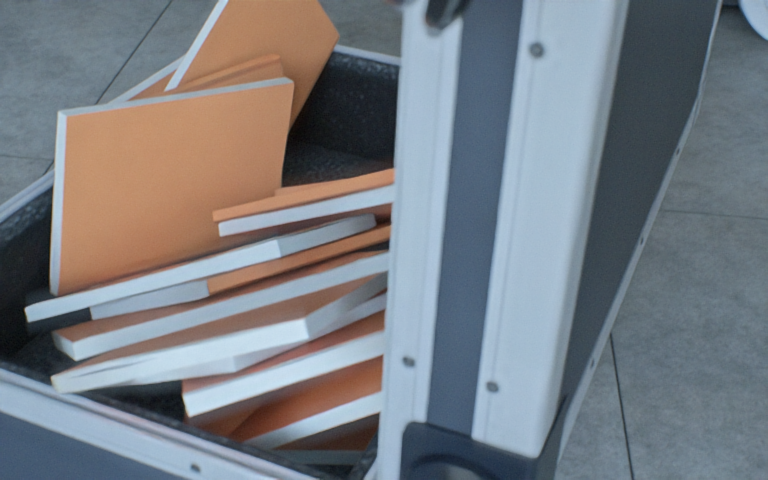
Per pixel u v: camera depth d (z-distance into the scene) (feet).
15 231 2.495
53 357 2.603
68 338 2.147
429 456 1.624
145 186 2.667
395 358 1.573
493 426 1.563
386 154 3.513
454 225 1.424
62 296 2.493
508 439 1.564
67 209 2.524
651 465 2.757
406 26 1.319
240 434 2.233
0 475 2.148
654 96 1.901
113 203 2.617
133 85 4.541
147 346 1.944
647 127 1.920
